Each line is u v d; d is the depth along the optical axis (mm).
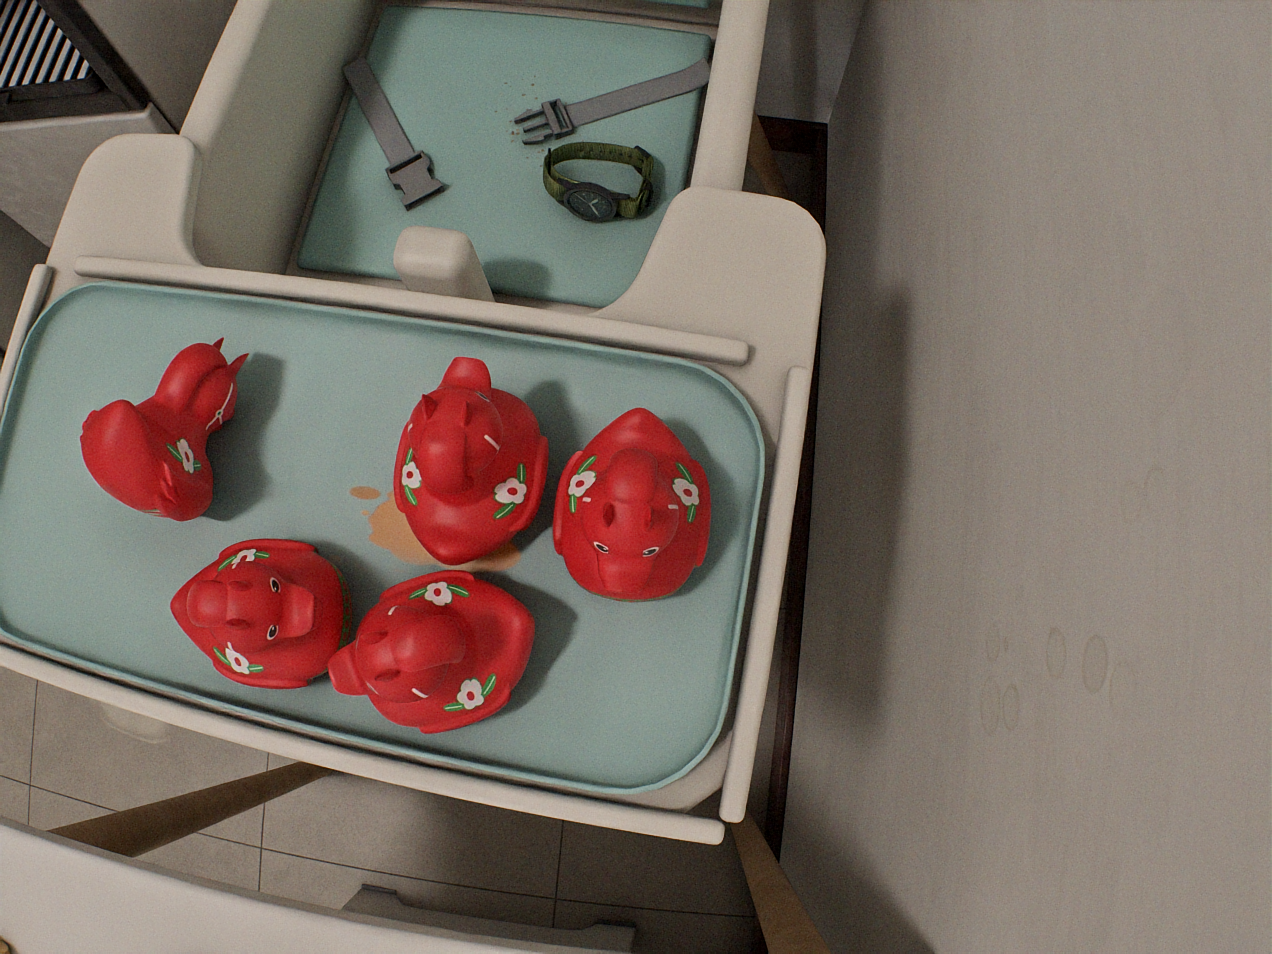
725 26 557
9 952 430
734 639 440
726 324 488
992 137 536
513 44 735
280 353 483
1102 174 376
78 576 459
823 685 944
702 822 427
